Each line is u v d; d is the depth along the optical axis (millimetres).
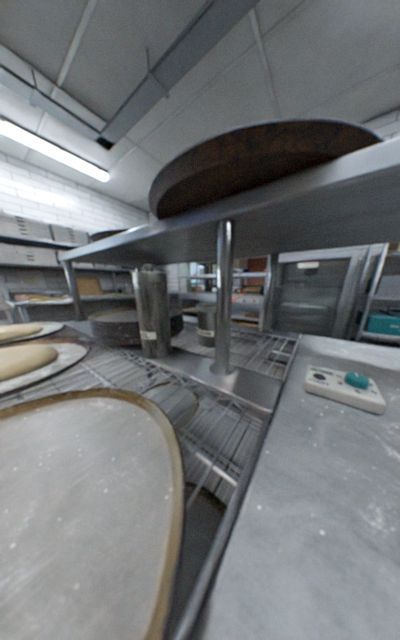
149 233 327
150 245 406
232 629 82
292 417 212
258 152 150
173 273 3027
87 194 2251
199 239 351
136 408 225
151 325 349
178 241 368
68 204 2109
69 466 154
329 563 102
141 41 891
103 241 438
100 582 94
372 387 236
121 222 2673
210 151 158
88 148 1596
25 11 792
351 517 122
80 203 2206
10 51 925
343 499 132
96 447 172
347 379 243
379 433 190
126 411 220
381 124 1293
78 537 111
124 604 88
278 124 136
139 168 1875
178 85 1089
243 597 91
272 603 89
